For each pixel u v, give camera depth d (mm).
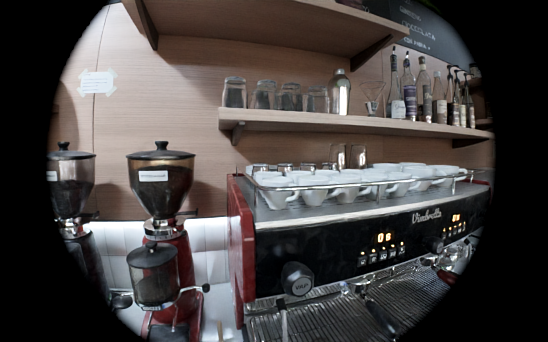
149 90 655
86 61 586
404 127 624
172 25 604
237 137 611
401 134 889
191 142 703
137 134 652
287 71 788
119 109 631
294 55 793
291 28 645
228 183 604
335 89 693
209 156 722
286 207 359
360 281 385
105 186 628
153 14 534
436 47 1030
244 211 300
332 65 842
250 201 397
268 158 783
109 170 631
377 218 341
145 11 496
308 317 487
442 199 399
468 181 564
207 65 704
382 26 596
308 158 830
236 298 438
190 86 692
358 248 333
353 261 332
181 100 687
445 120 871
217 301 658
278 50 774
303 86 809
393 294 521
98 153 618
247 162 761
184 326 490
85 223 488
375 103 661
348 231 325
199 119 707
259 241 284
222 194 741
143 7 476
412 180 381
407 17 957
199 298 620
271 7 535
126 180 648
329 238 315
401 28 611
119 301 387
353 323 454
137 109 648
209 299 665
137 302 378
